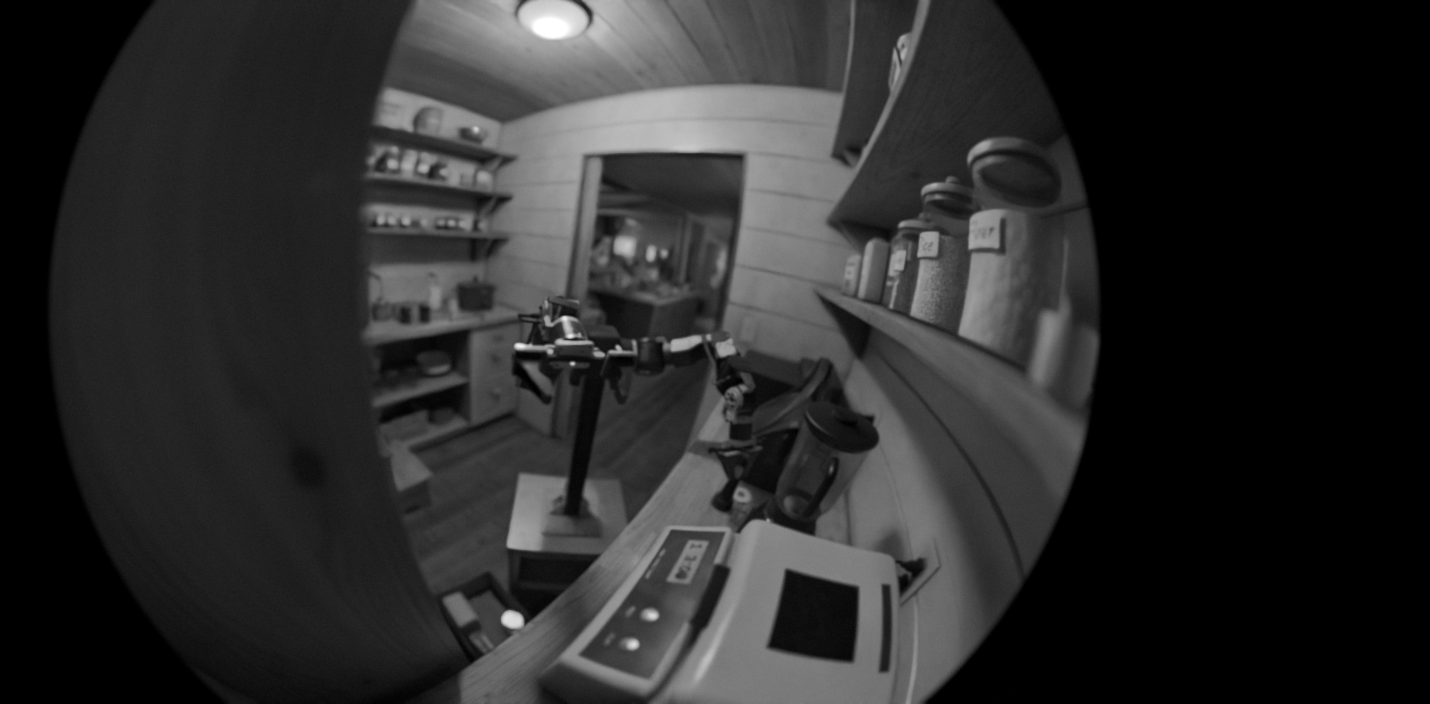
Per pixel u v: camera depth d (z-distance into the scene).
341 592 0.119
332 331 0.115
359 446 0.133
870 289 0.559
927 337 0.147
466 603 0.787
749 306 1.313
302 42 0.061
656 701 0.103
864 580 0.142
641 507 1.627
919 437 0.342
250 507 0.079
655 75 1.264
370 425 0.137
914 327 0.178
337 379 0.120
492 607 0.903
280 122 0.071
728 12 0.661
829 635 0.101
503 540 1.294
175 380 0.052
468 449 1.971
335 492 0.122
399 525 0.159
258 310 0.085
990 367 0.061
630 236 14.194
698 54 0.990
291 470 0.101
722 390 0.703
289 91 0.068
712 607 0.177
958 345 0.115
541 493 1.144
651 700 0.105
